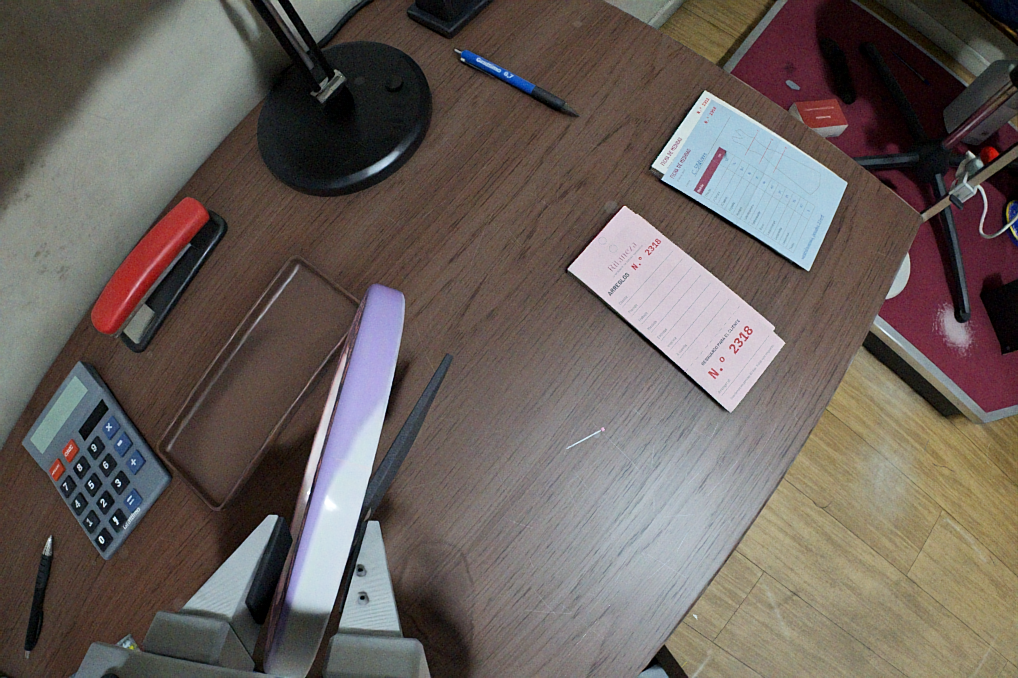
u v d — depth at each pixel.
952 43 1.317
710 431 0.421
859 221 0.452
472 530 0.413
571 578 0.403
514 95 0.488
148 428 0.438
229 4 0.396
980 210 1.079
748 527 0.405
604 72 0.491
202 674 0.091
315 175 0.459
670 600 0.396
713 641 1.070
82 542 0.418
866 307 0.436
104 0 0.299
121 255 0.472
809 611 1.071
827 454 1.140
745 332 0.424
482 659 0.393
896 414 1.149
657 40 0.498
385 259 0.460
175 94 0.414
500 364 0.438
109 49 0.330
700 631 1.076
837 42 1.183
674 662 0.814
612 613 0.396
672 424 0.424
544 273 0.452
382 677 0.104
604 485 0.417
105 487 0.415
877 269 0.443
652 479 0.416
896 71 1.164
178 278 0.457
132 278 0.405
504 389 0.434
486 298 0.450
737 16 1.388
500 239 0.459
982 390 0.995
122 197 0.433
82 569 0.413
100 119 0.363
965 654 1.015
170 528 0.420
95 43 0.316
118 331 0.418
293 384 0.438
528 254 0.456
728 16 1.388
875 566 1.081
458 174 0.473
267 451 0.426
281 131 0.470
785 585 1.086
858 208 0.455
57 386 0.450
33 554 0.416
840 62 1.137
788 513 1.119
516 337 0.442
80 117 0.345
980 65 1.297
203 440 0.431
